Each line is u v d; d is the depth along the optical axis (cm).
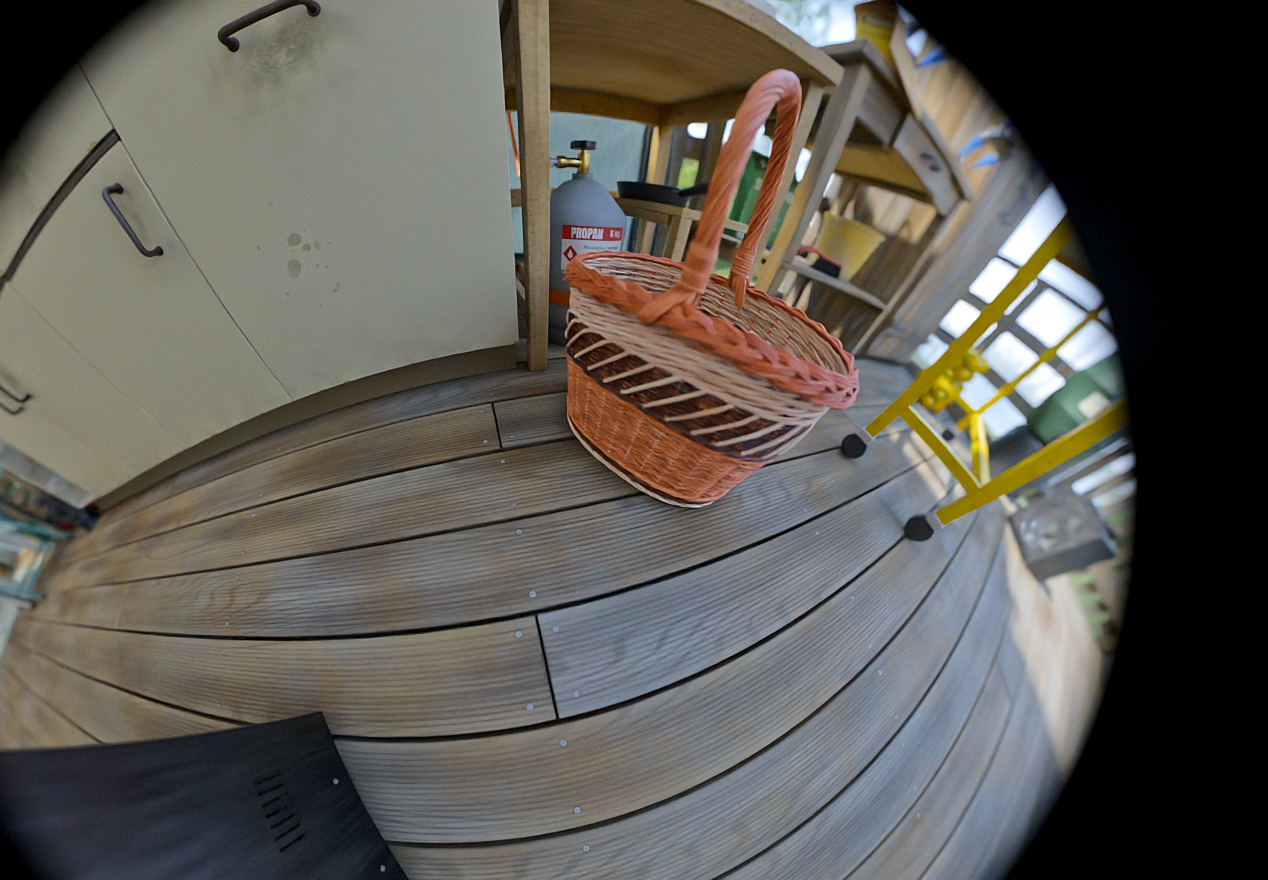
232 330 30.9
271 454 54.5
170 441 41.9
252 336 33.6
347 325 39.1
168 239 14.7
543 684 29.1
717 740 22.5
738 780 19.1
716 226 13.3
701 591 33.3
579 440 49.3
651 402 28.6
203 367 33.3
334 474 48.7
